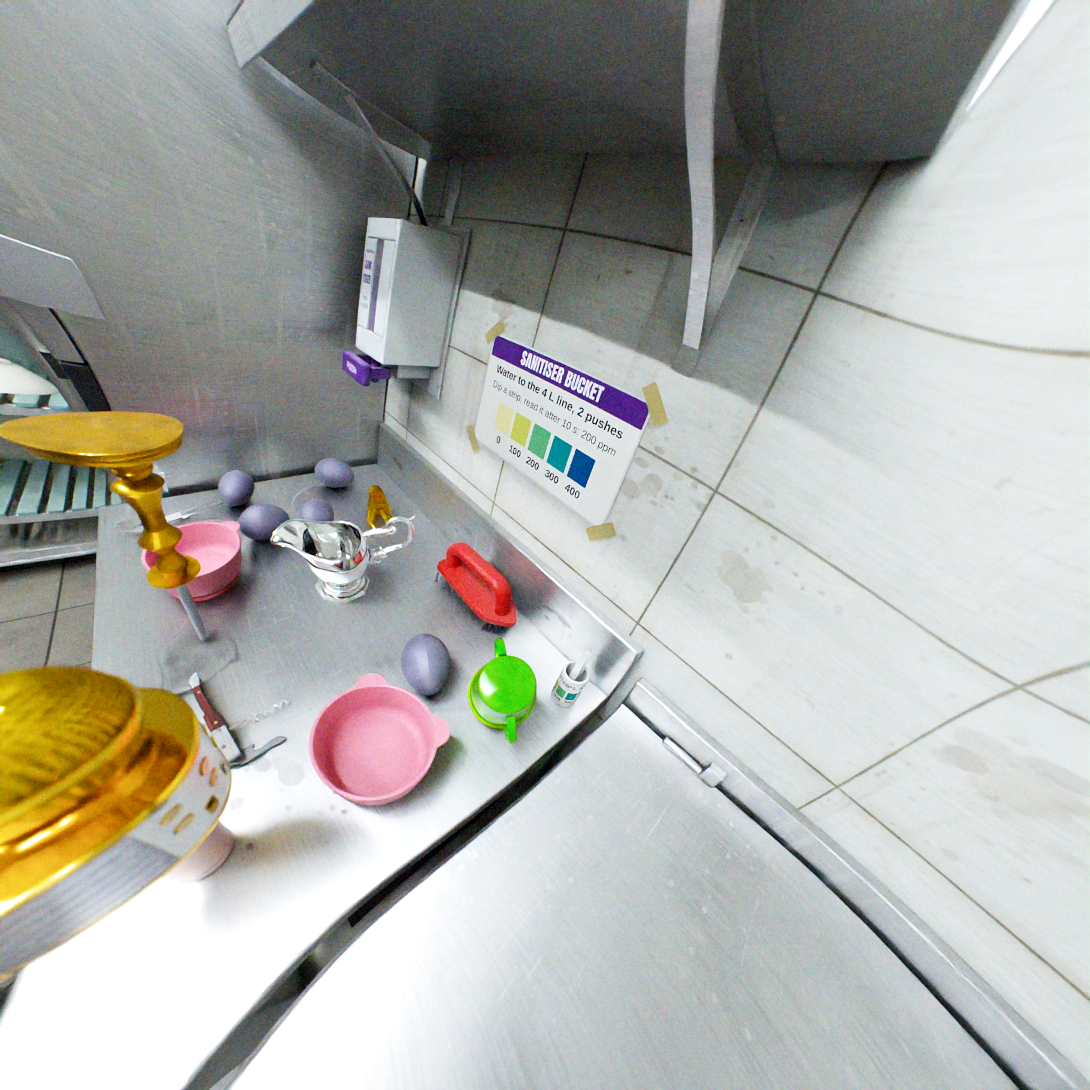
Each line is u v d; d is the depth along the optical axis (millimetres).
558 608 540
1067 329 188
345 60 312
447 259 510
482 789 367
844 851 336
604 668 506
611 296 389
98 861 137
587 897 291
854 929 315
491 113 319
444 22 230
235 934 226
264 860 257
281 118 416
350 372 571
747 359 317
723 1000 254
